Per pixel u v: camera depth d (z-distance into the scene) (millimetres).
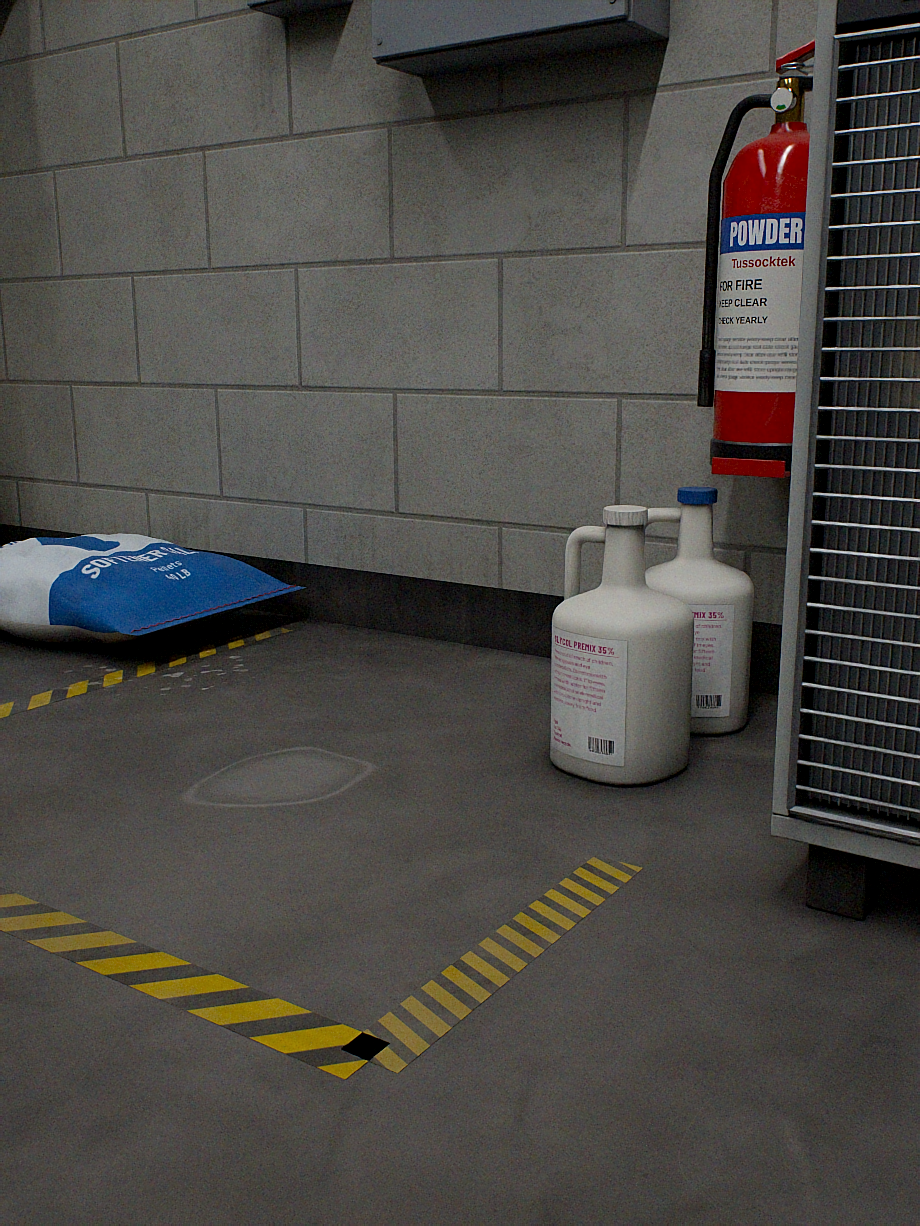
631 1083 787
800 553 944
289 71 1898
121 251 2189
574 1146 726
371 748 1434
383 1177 701
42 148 2255
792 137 1348
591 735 1304
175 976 923
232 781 1330
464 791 1296
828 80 865
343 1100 772
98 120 2158
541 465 1776
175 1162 715
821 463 951
